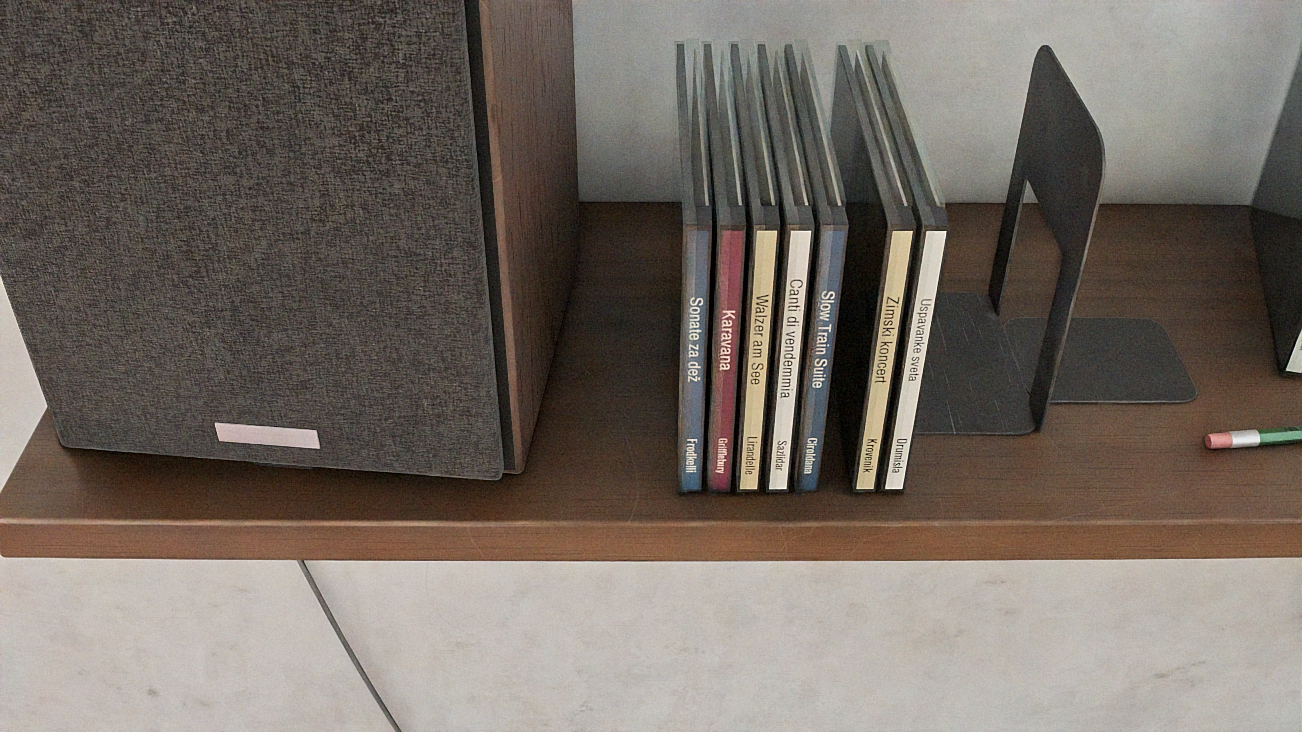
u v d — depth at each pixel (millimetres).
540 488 502
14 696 930
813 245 446
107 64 396
